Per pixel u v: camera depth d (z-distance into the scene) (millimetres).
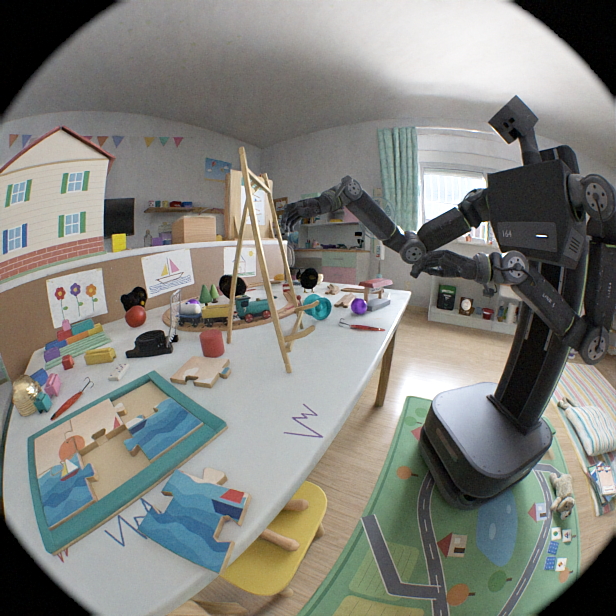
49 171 171
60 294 323
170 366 292
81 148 240
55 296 307
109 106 730
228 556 68
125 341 366
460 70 704
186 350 349
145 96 912
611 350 802
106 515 56
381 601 174
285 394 249
